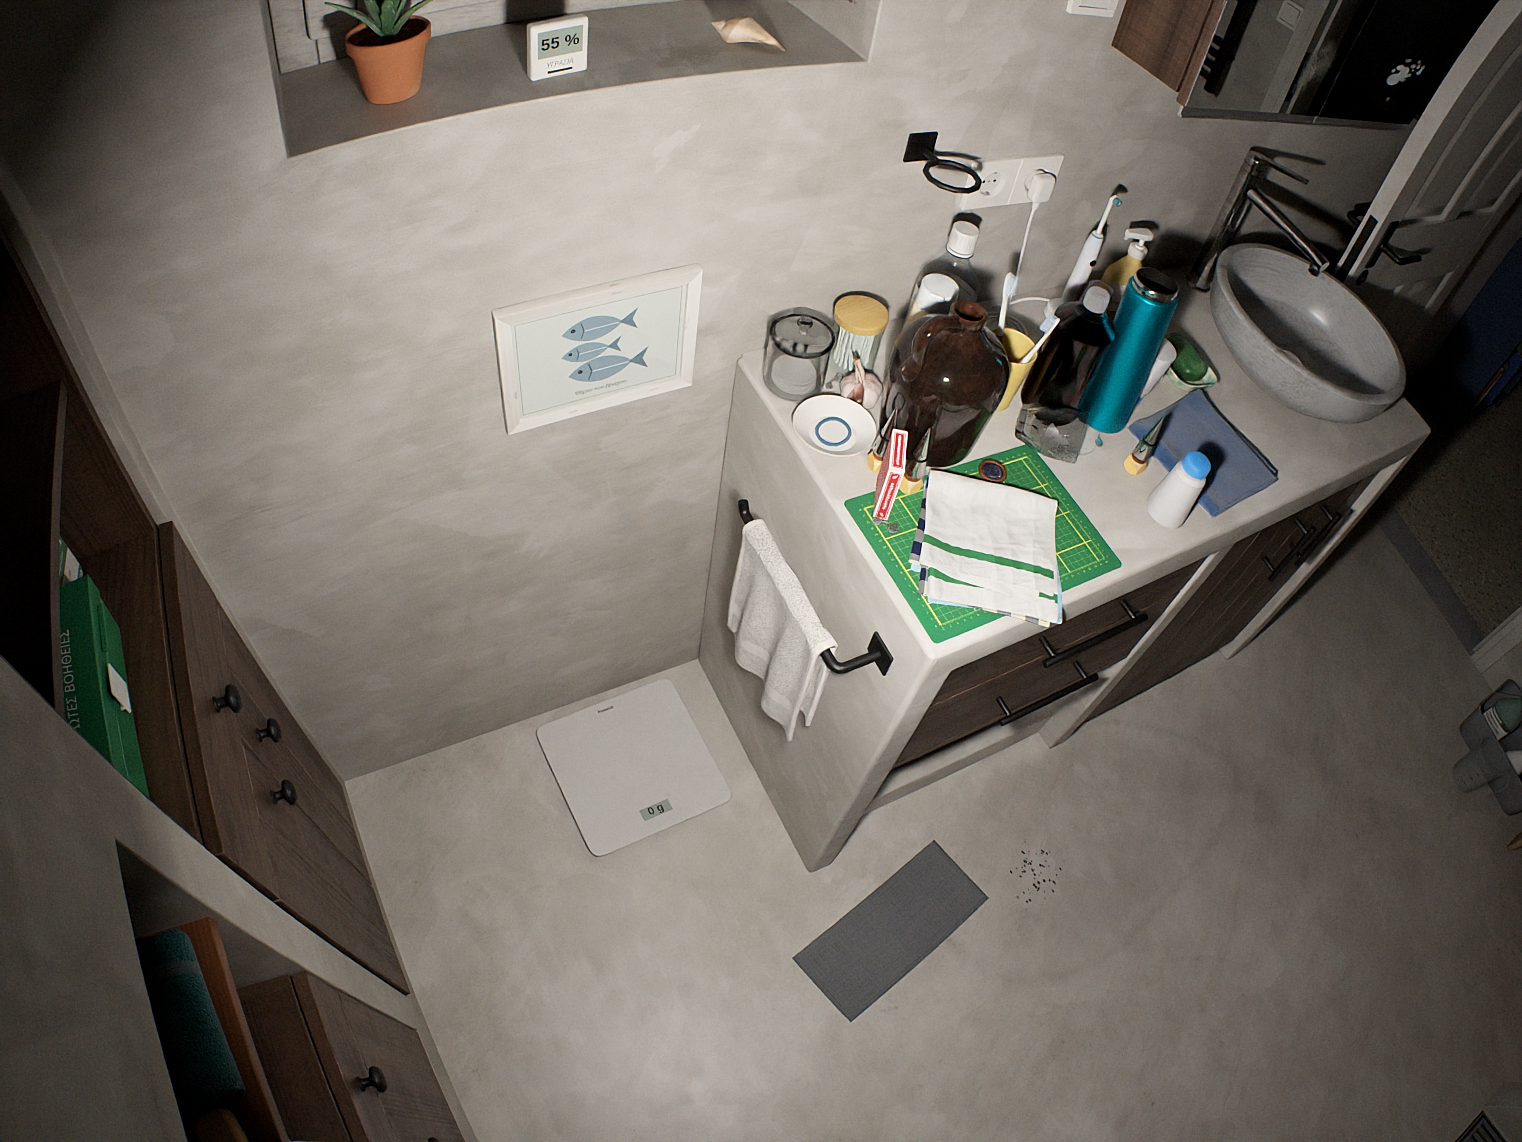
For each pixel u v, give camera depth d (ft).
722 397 4.410
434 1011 4.930
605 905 5.472
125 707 2.496
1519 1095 4.856
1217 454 4.222
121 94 1.967
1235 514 4.067
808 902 5.641
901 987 5.384
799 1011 5.237
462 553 4.439
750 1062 5.023
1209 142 4.339
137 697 2.695
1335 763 6.625
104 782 1.786
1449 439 9.452
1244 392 4.611
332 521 3.829
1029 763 6.365
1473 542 8.446
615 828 5.685
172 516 3.248
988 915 5.706
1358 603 7.641
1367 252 4.966
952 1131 4.867
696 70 2.943
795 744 5.157
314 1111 2.627
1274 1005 5.430
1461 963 5.638
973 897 5.759
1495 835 6.346
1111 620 4.516
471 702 5.606
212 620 3.404
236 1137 1.828
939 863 5.872
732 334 4.089
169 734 2.647
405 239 2.925
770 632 4.251
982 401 3.600
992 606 3.552
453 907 5.320
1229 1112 4.965
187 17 1.907
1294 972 5.580
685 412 4.377
